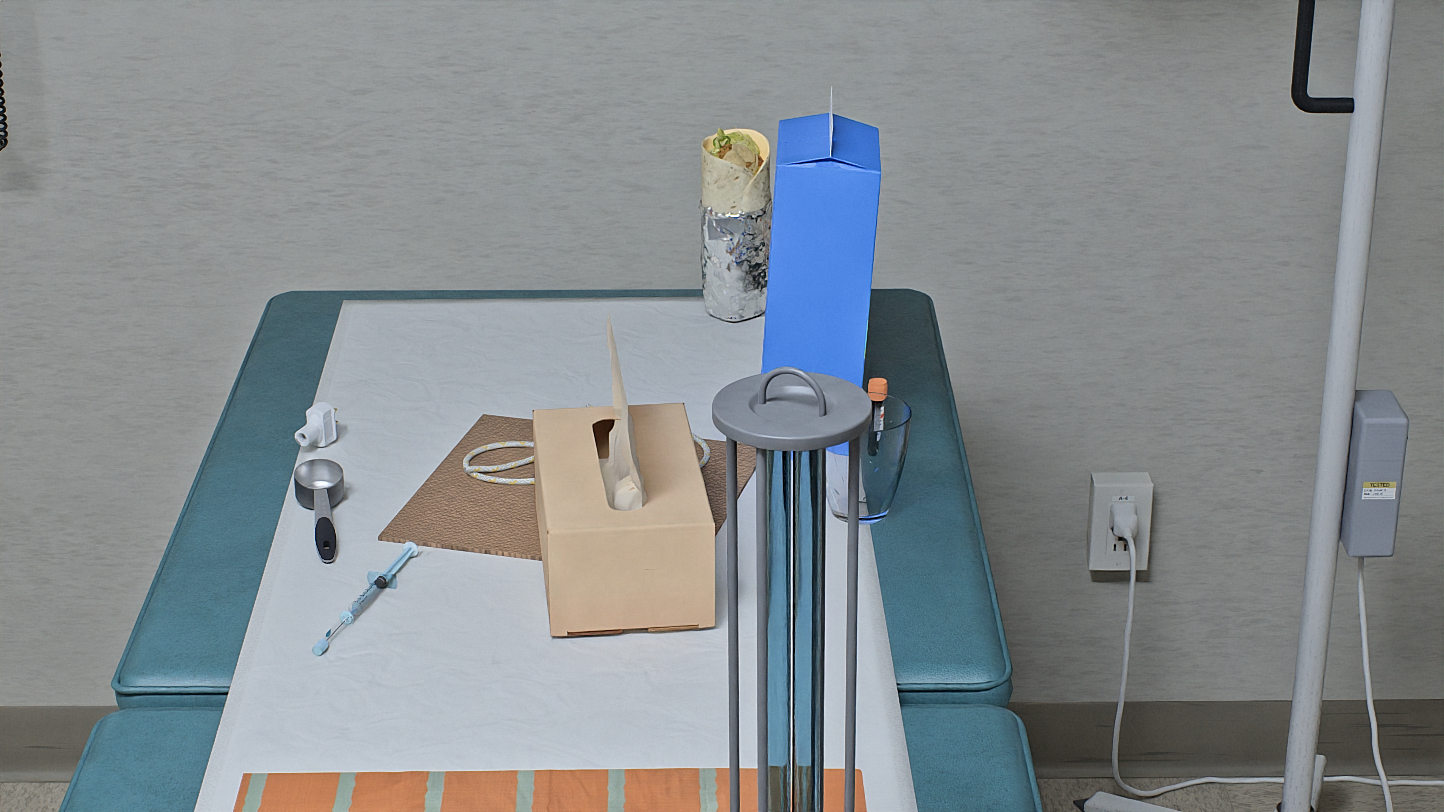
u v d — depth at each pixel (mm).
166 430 3064
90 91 2895
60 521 3111
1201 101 2912
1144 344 3031
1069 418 3068
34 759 3241
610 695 1944
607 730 1898
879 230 2971
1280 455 3090
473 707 1928
